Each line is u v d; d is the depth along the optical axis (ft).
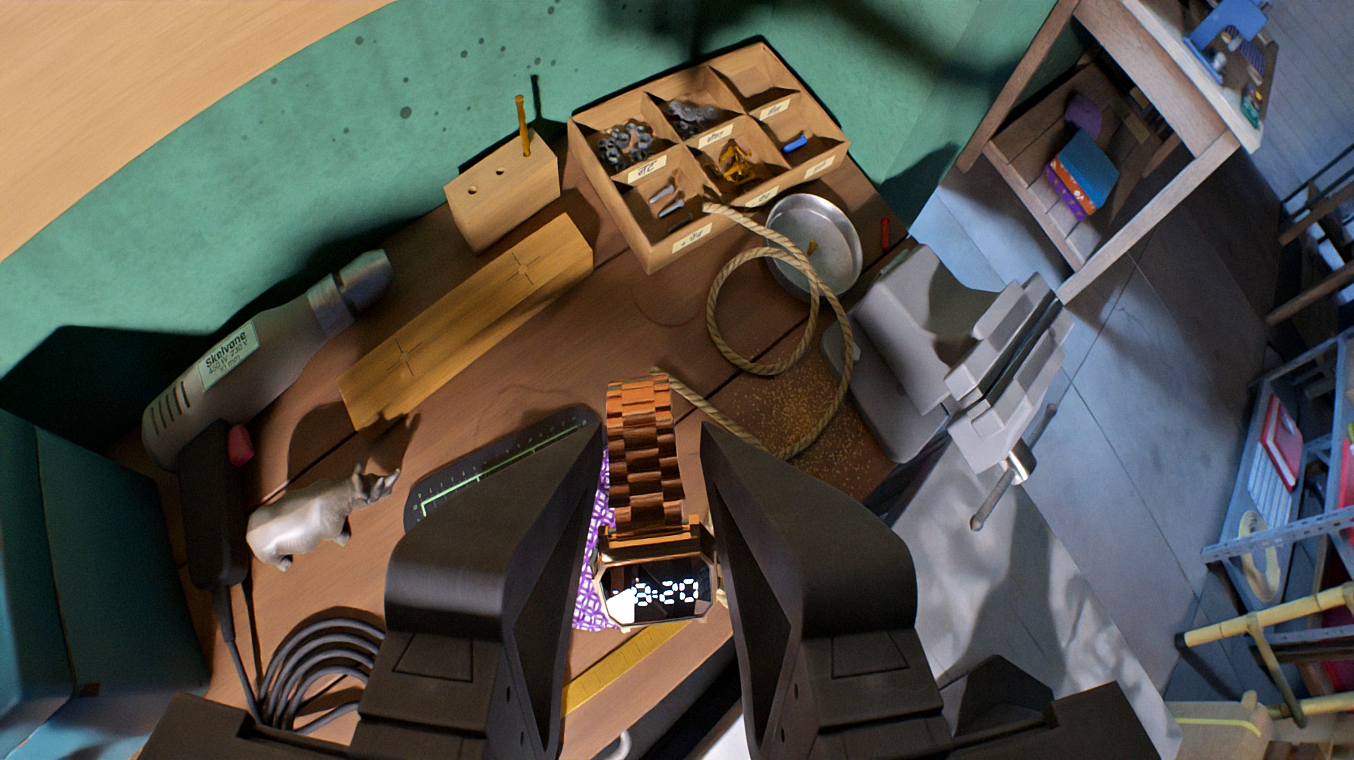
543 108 1.591
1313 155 8.739
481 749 0.184
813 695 0.206
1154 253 6.339
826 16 1.715
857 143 1.890
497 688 0.208
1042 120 5.964
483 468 1.290
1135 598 4.300
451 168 1.510
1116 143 6.207
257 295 1.278
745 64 1.922
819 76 1.889
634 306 1.521
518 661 0.243
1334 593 2.700
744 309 1.564
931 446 1.928
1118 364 5.383
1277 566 4.271
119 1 0.574
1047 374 1.138
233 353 1.106
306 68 0.973
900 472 2.104
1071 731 0.183
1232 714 2.971
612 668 1.164
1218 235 7.005
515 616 0.239
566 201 1.627
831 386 1.510
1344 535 3.054
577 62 1.540
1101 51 7.412
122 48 0.622
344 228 1.368
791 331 1.586
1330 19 7.264
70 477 0.794
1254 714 2.801
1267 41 4.254
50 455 0.755
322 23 0.892
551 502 0.303
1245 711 2.880
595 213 1.623
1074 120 5.832
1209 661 4.109
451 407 1.344
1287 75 8.640
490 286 1.377
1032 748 0.180
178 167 0.880
